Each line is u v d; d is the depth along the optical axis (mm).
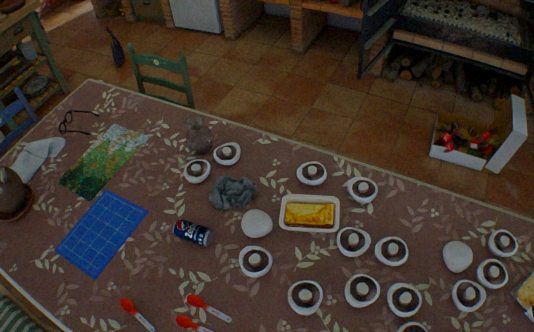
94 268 1126
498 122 2301
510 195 2074
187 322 1002
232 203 1258
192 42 3451
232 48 3318
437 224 1159
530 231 1095
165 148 1470
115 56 3177
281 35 3419
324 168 1300
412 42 2555
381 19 2294
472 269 1041
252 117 2677
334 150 2419
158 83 1863
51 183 1386
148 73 3161
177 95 2913
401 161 2318
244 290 1063
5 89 2502
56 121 1644
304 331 970
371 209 1220
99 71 3270
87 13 4238
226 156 1378
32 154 1508
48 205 1312
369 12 2023
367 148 2410
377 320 973
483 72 2662
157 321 1008
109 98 1721
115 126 1581
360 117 2608
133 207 1283
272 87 2892
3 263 1137
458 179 2190
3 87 2506
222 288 1071
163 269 1121
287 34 3422
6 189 1184
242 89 2901
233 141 1467
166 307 1037
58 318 1005
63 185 1372
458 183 2170
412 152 2362
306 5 2796
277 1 2888
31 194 1344
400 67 2902
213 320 1006
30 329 1225
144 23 3835
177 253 1157
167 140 1499
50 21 4250
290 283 1070
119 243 1186
